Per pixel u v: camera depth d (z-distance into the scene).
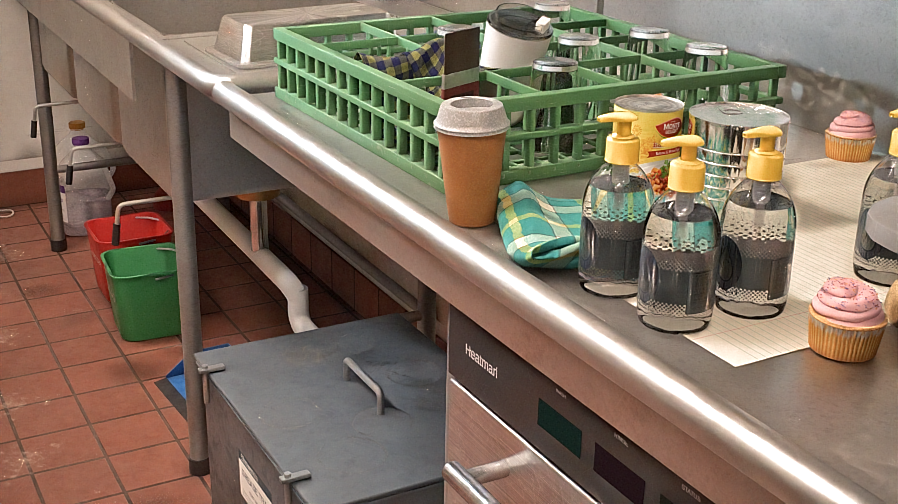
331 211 1.427
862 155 1.453
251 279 3.393
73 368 2.854
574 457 1.051
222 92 1.665
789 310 1.033
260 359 2.167
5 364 2.866
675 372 0.865
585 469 1.038
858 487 0.726
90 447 2.515
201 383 2.355
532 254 1.134
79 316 3.134
